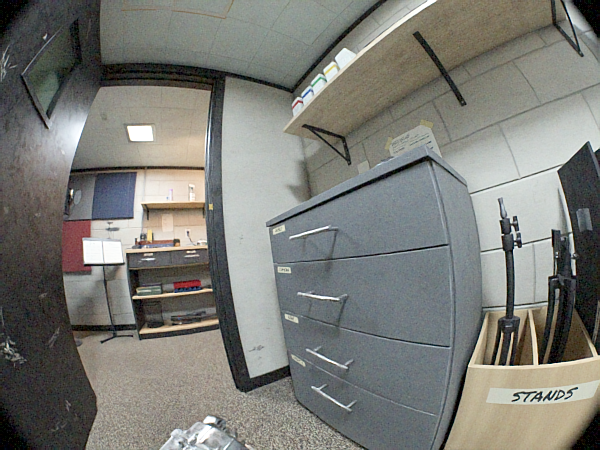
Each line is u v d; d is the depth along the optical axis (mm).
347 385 421
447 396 215
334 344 470
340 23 800
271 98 1280
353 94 670
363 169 909
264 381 855
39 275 287
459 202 358
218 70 1068
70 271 1259
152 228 1996
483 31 234
